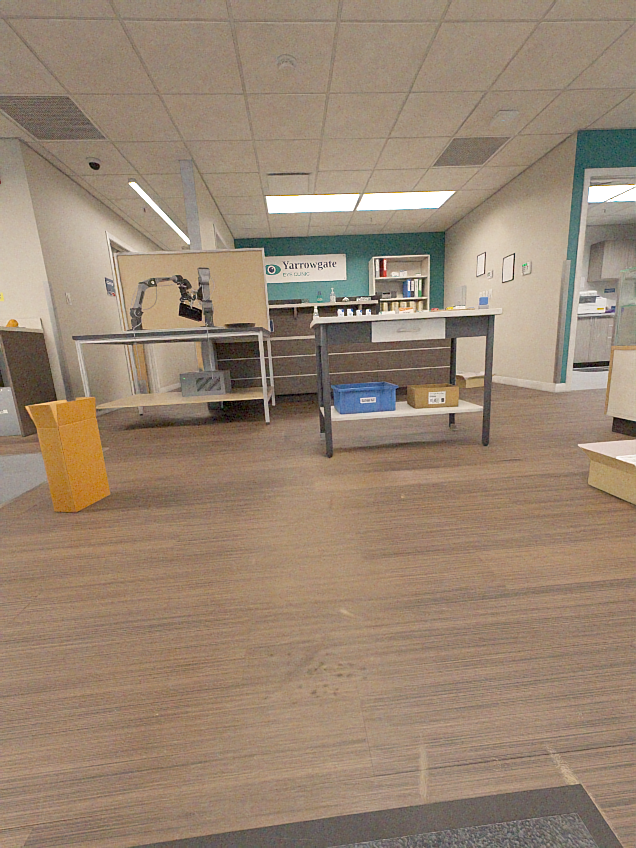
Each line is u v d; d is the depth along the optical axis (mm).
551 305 3920
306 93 2743
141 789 539
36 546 1258
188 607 914
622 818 481
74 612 920
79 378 3728
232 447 2406
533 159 3960
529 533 1170
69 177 3802
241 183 4131
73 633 850
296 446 2346
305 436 2596
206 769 559
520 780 525
